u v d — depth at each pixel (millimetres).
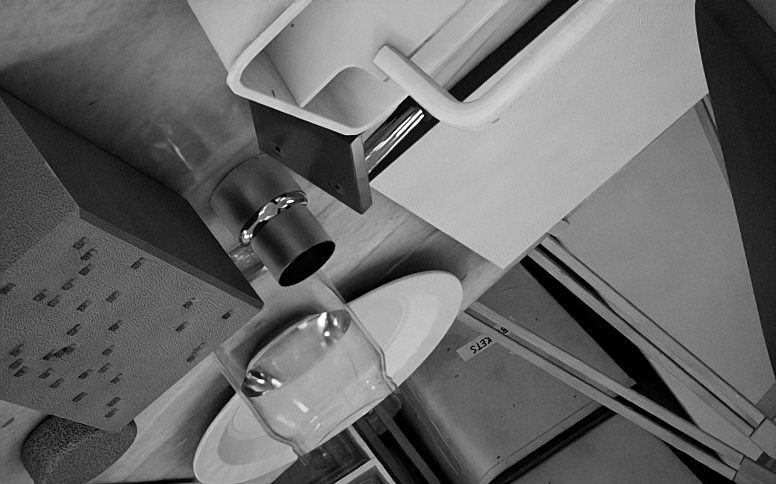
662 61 1365
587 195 1489
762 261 92
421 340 1498
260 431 1473
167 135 1035
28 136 875
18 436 1218
